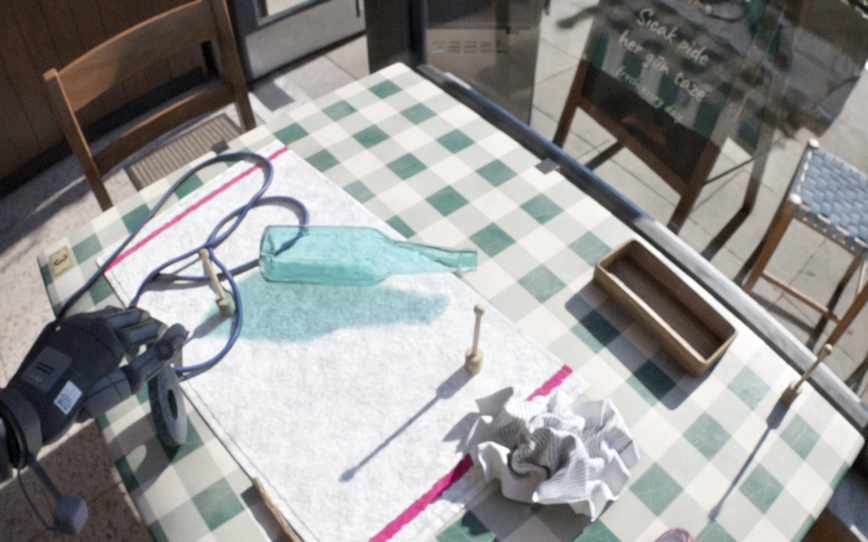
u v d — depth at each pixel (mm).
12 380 411
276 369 686
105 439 629
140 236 813
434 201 845
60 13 1705
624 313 732
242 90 1244
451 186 863
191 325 722
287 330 717
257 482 594
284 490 600
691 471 607
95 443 1414
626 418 649
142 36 1043
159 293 752
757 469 603
